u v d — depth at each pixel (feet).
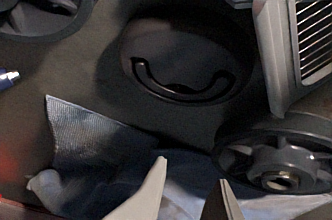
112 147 1.566
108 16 1.002
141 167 1.560
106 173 1.683
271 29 0.459
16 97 1.416
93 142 1.565
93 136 1.527
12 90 1.383
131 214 0.354
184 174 1.635
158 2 0.933
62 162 1.777
